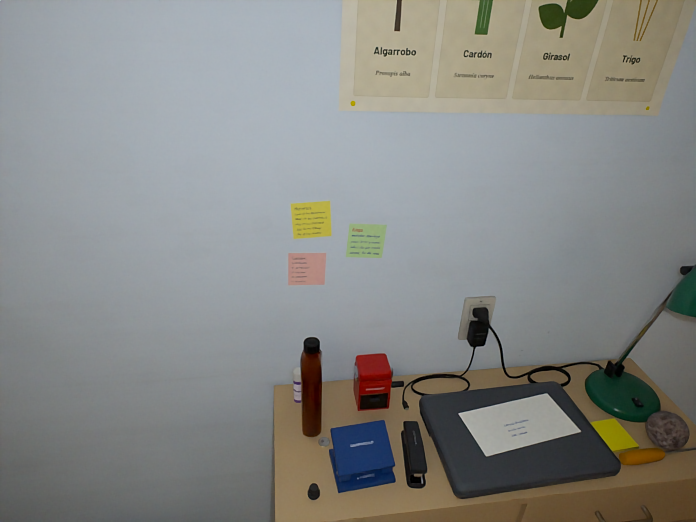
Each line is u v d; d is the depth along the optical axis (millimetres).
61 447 1128
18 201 838
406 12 778
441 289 1063
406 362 1154
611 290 1137
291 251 963
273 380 1122
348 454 889
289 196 906
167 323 1004
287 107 826
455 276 1052
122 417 1110
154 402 1102
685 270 911
